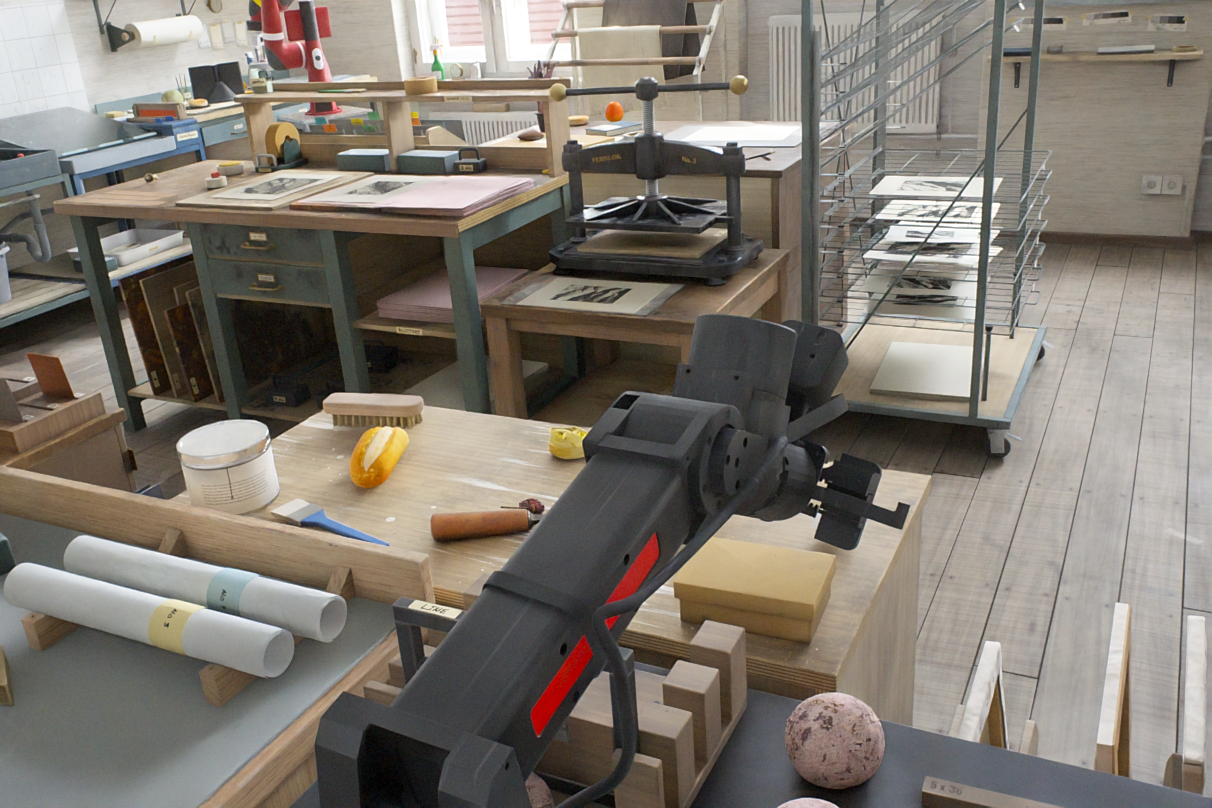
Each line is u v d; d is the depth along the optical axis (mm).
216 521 1439
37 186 5042
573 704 496
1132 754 2293
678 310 3077
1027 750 1389
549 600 491
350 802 450
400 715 447
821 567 1255
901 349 4080
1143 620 2714
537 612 490
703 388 646
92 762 1118
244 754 1112
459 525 1467
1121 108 5401
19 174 4966
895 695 1546
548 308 3170
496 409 3413
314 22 6104
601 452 582
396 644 1278
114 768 1107
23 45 5751
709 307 3082
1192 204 5422
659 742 955
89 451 2350
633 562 530
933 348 4066
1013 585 2893
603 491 554
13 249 5846
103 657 1288
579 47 6145
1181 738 2328
